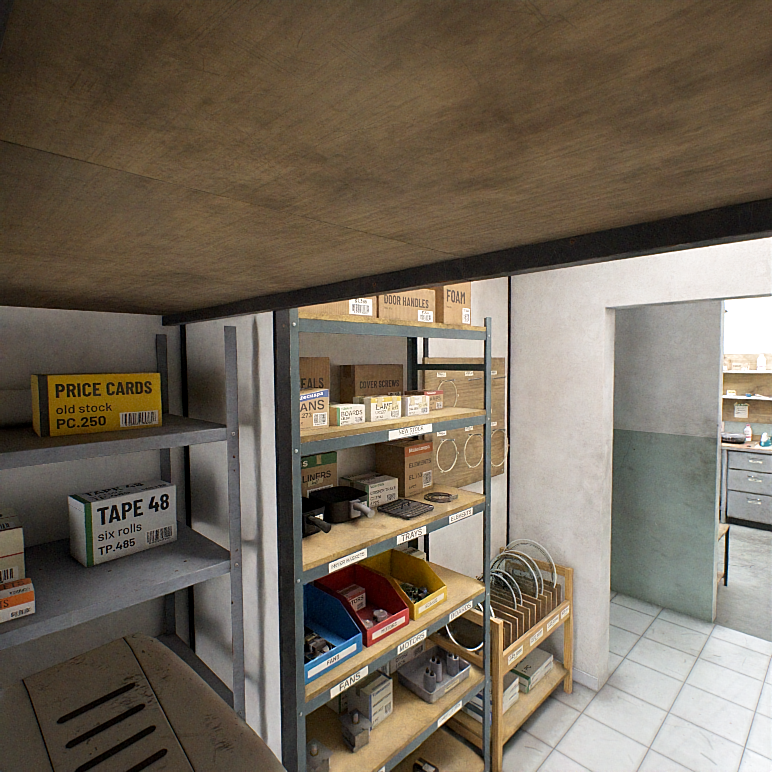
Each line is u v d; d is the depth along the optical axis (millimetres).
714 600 3315
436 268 687
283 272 756
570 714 2452
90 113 270
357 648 1522
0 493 1200
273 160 335
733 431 5648
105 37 207
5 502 1208
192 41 210
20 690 294
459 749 2091
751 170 359
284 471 1128
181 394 1514
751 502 5065
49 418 996
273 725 1207
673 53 221
